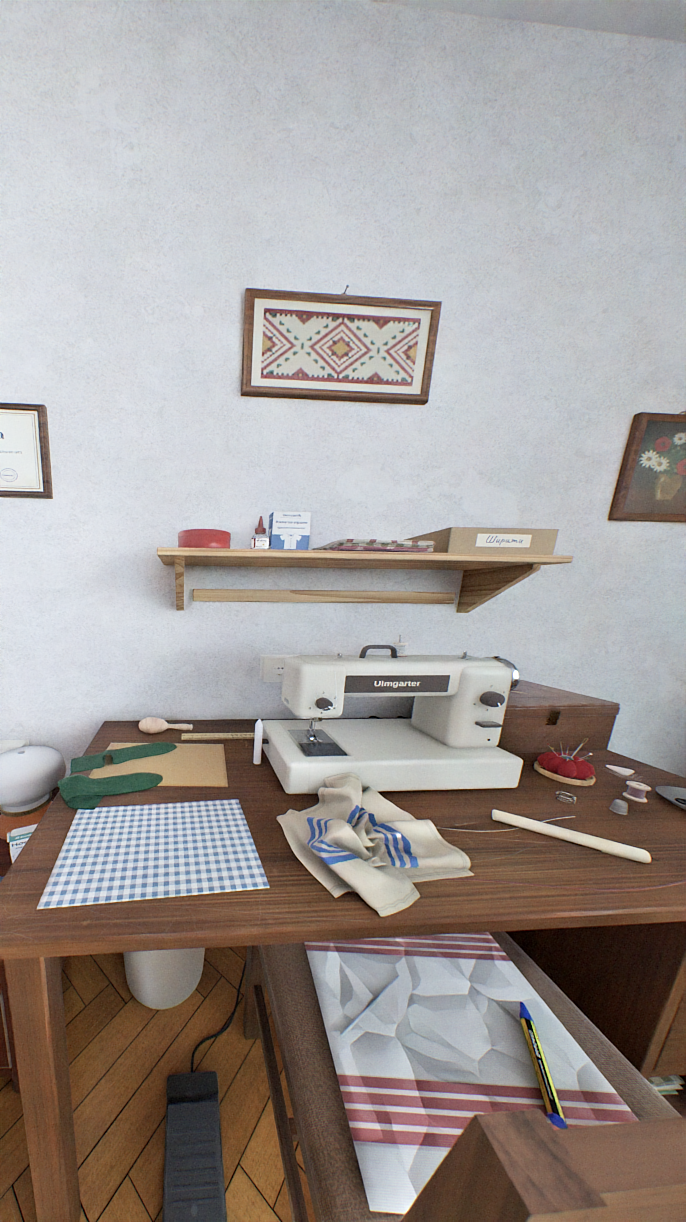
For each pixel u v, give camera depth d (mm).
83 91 611
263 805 503
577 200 693
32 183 633
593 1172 134
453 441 774
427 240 691
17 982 338
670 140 682
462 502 804
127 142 630
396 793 538
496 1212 134
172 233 662
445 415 762
